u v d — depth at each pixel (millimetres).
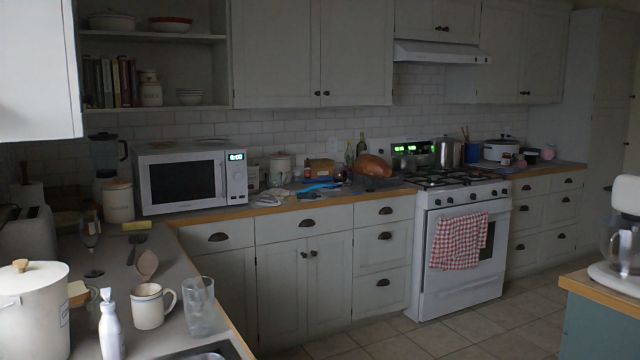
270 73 2441
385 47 2762
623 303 1254
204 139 2445
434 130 3501
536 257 3483
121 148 2441
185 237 2099
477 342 2660
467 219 2720
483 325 2851
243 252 2257
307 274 2467
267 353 2538
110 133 2400
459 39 3032
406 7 2786
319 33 2528
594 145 3595
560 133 3741
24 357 897
